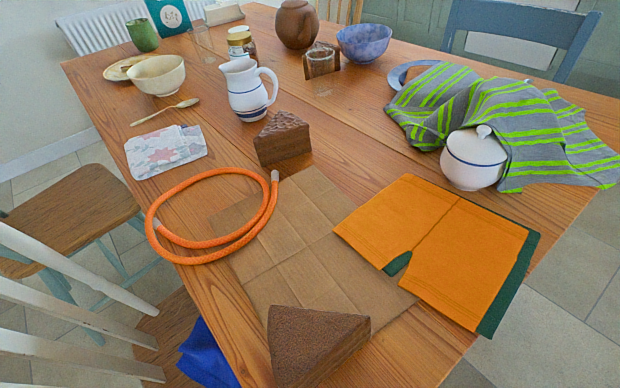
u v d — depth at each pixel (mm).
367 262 406
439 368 316
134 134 705
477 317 341
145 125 728
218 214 495
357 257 413
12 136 1869
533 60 1999
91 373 1081
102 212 988
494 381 940
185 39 1140
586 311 1050
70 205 1029
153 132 673
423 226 433
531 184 475
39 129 1934
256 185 540
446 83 655
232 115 717
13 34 1649
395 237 421
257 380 326
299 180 531
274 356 273
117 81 932
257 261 425
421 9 2406
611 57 1705
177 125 712
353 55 792
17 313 1279
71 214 997
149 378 580
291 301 379
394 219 447
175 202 532
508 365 965
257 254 433
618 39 1647
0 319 1268
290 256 425
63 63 1099
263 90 656
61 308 491
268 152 553
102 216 975
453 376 960
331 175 537
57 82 1869
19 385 346
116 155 652
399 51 866
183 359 645
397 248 408
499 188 468
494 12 878
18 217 1015
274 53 954
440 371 314
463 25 947
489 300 353
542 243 403
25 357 391
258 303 382
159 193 553
